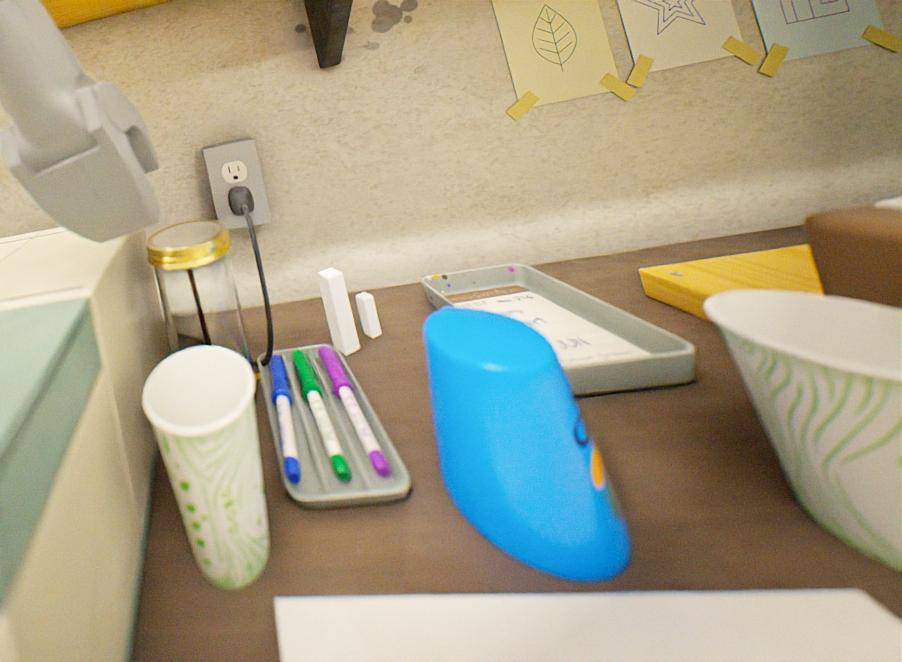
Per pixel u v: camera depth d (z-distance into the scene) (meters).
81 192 0.262
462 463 0.234
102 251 0.340
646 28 0.481
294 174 0.533
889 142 0.448
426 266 0.509
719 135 0.470
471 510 0.231
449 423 0.241
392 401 0.331
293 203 0.532
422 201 0.511
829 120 0.456
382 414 0.321
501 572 0.208
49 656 0.142
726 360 0.303
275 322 0.484
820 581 0.182
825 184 0.455
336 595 0.213
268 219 0.490
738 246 0.439
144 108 0.562
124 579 0.214
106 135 0.241
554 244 0.490
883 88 0.450
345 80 0.527
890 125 0.448
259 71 0.542
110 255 0.324
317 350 0.405
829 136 0.456
